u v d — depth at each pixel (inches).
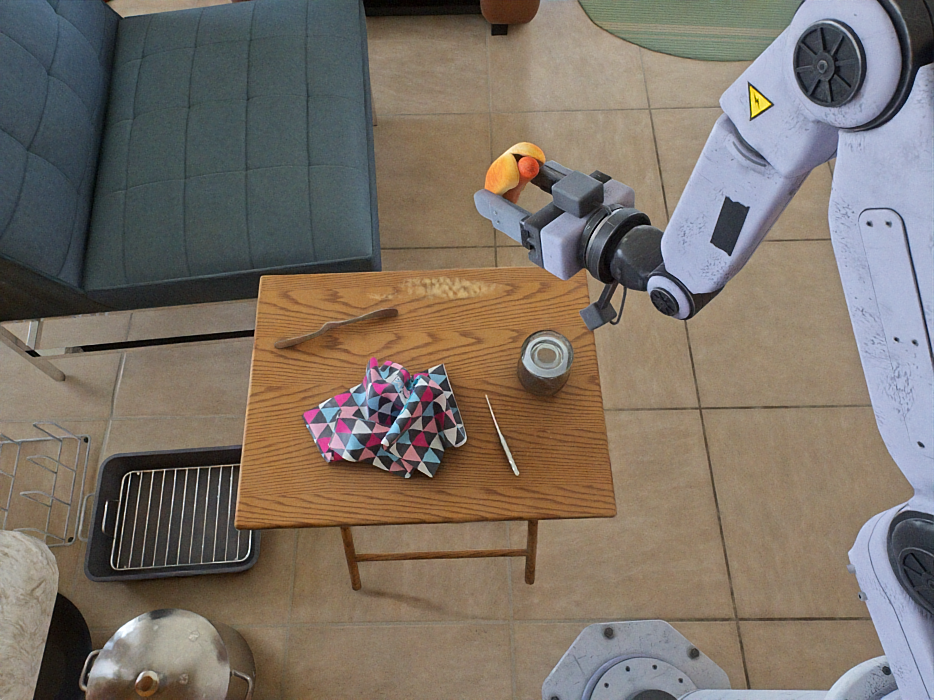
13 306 53.56
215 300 55.78
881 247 14.01
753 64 15.29
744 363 66.40
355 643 56.56
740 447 62.93
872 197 13.75
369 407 35.48
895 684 19.90
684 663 53.89
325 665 55.92
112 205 54.21
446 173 76.54
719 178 17.93
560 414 36.94
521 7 79.90
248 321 69.18
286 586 58.51
